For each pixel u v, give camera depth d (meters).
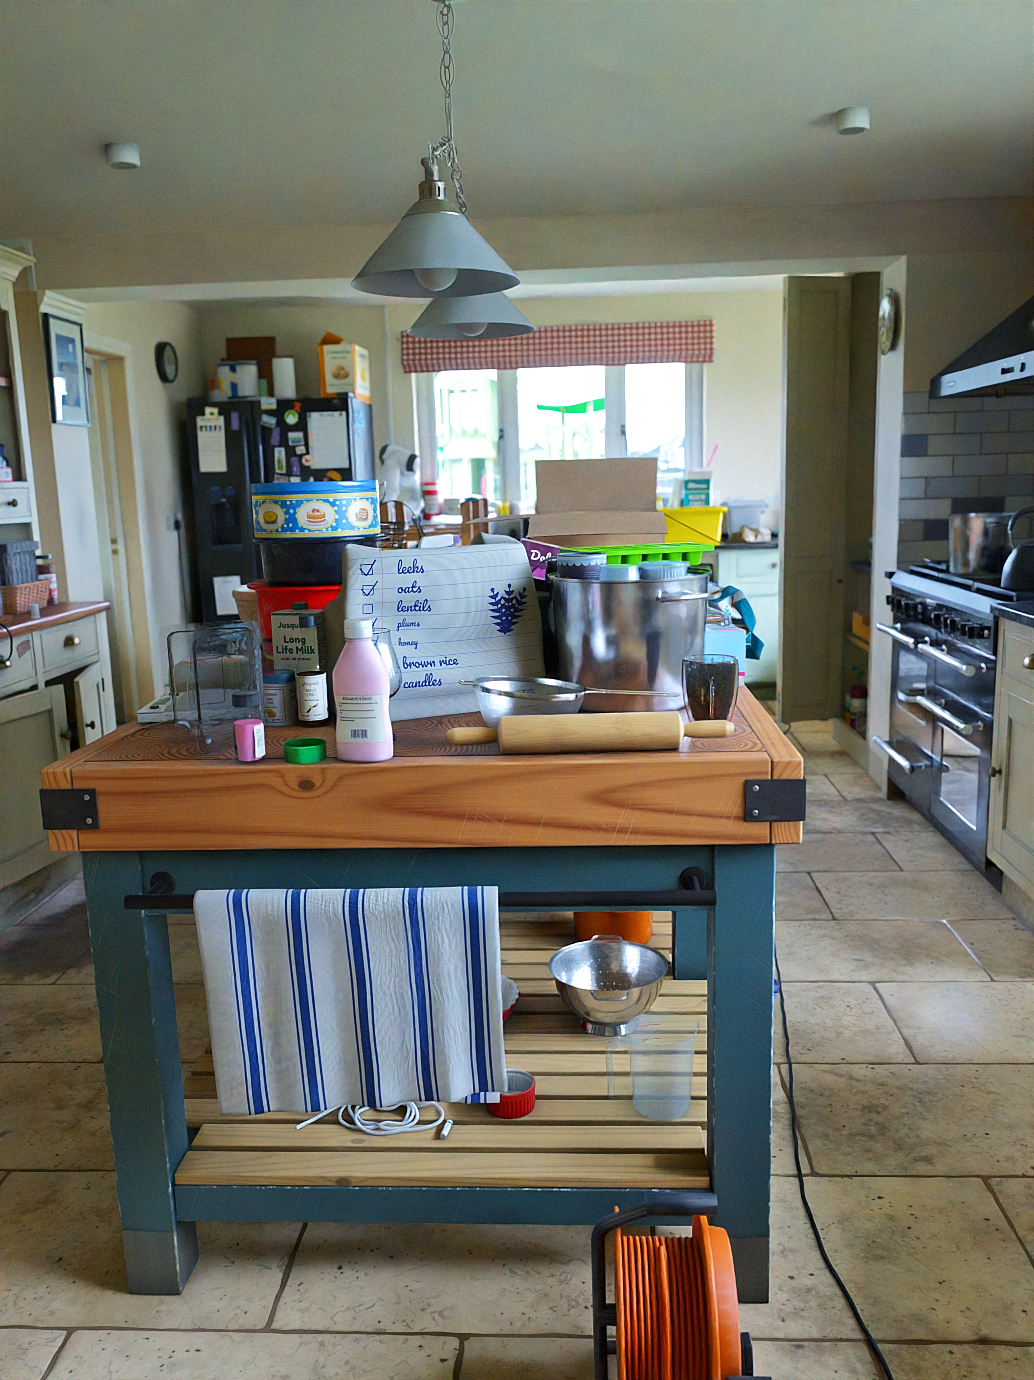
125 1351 1.716
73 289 4.328
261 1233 1.979
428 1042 1.627
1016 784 3.123
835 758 5.127
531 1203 1.772
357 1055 1.637
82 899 3.632
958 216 4.098
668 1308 1.447
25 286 4.328
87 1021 2.792
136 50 2.492
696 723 1.633
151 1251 1.817
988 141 3.384
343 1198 1.789
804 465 5.141
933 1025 2.645
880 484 4.551
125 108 2.867
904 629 4.156
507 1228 1.973
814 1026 2.657
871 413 5.200
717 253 4.167
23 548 3.815
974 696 3.421
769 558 6.261
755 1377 1.411
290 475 6.208
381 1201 1.786
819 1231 1.941
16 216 3.945
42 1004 2.892
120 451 5.715
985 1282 1.808
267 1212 1.801
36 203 3.776
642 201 3.996
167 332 6.237
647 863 1.655
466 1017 1.626
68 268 4.306
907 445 4.253
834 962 3.000
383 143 3.226
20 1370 1.685
